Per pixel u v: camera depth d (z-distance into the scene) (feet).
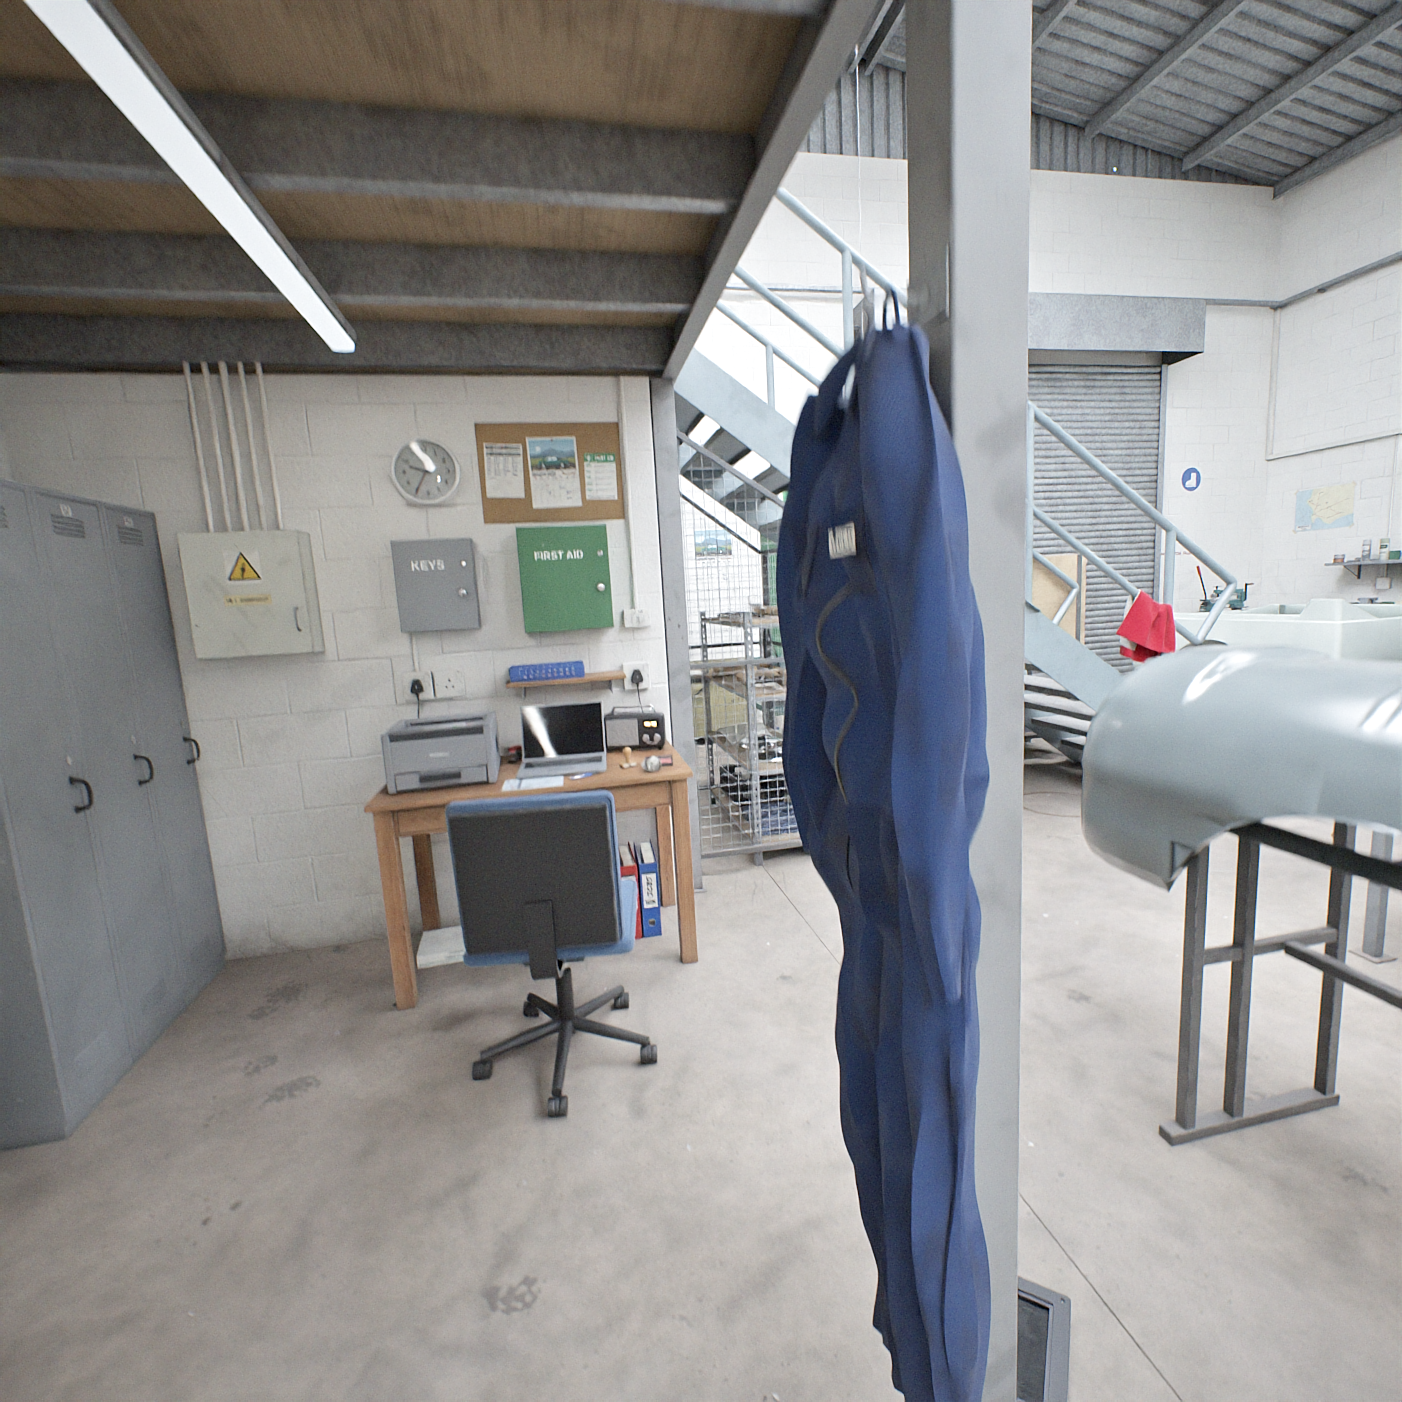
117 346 8.063
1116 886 9.885
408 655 9.176
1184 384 25.613
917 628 2.099
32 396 7.975
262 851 9.115
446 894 9.680
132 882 7.276
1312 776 4.214
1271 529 26.892
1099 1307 4.240
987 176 2.487
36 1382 4.157
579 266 7.161
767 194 5.205
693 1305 4.389
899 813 2.260
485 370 10.612
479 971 8.561
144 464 8.283
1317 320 24.711
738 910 9.807
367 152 4.961
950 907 2.327
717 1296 4.437
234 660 8.756
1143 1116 5.701
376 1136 5.958
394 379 8.720
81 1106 6.292
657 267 7.318
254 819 9.045
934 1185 2.601
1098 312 22.677
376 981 8.465
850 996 3.166
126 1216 5.293
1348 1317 4.105
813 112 4.336
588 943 5.895
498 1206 5.194
